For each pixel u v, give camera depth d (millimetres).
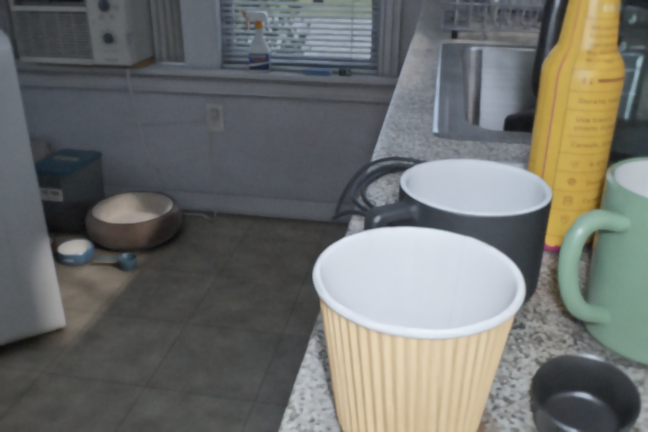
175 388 1693
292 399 321
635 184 372
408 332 234
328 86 2400
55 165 2463
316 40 2368
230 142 2585
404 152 669
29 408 1617
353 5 2295
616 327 346
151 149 2665
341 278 302
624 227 323
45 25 2402
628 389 287
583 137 426
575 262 321
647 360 340
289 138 2531
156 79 2515
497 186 415
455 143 697
